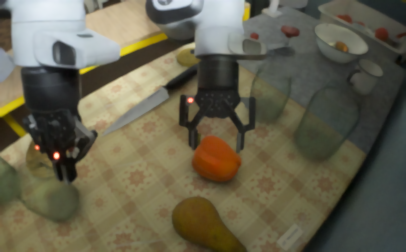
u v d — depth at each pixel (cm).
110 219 36.8
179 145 47.1
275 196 40.1
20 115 159.7
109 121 50.9
